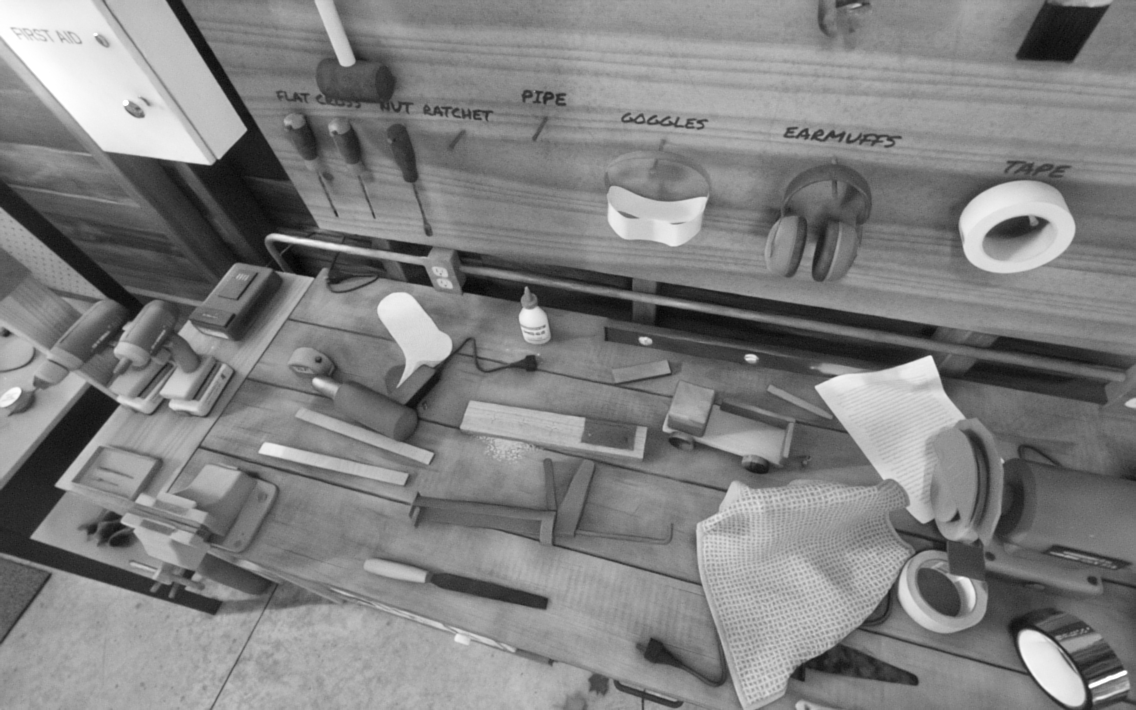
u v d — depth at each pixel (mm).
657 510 1008
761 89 741
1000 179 750
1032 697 809
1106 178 711
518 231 1099
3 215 1193
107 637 1817
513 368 1207
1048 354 1134
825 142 776
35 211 1156
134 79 914
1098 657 736
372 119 971
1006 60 637
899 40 651
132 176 1379
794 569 923
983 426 806
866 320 1196
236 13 873
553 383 1177
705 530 887
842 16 647
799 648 847
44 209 1823
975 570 782
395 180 1079
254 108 1028
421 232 1186
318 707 1655
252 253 1484
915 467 1012
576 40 757
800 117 757
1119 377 967
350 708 1647
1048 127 682
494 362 1220
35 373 1023
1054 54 585
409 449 1106
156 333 1067
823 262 824
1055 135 687
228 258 1693
